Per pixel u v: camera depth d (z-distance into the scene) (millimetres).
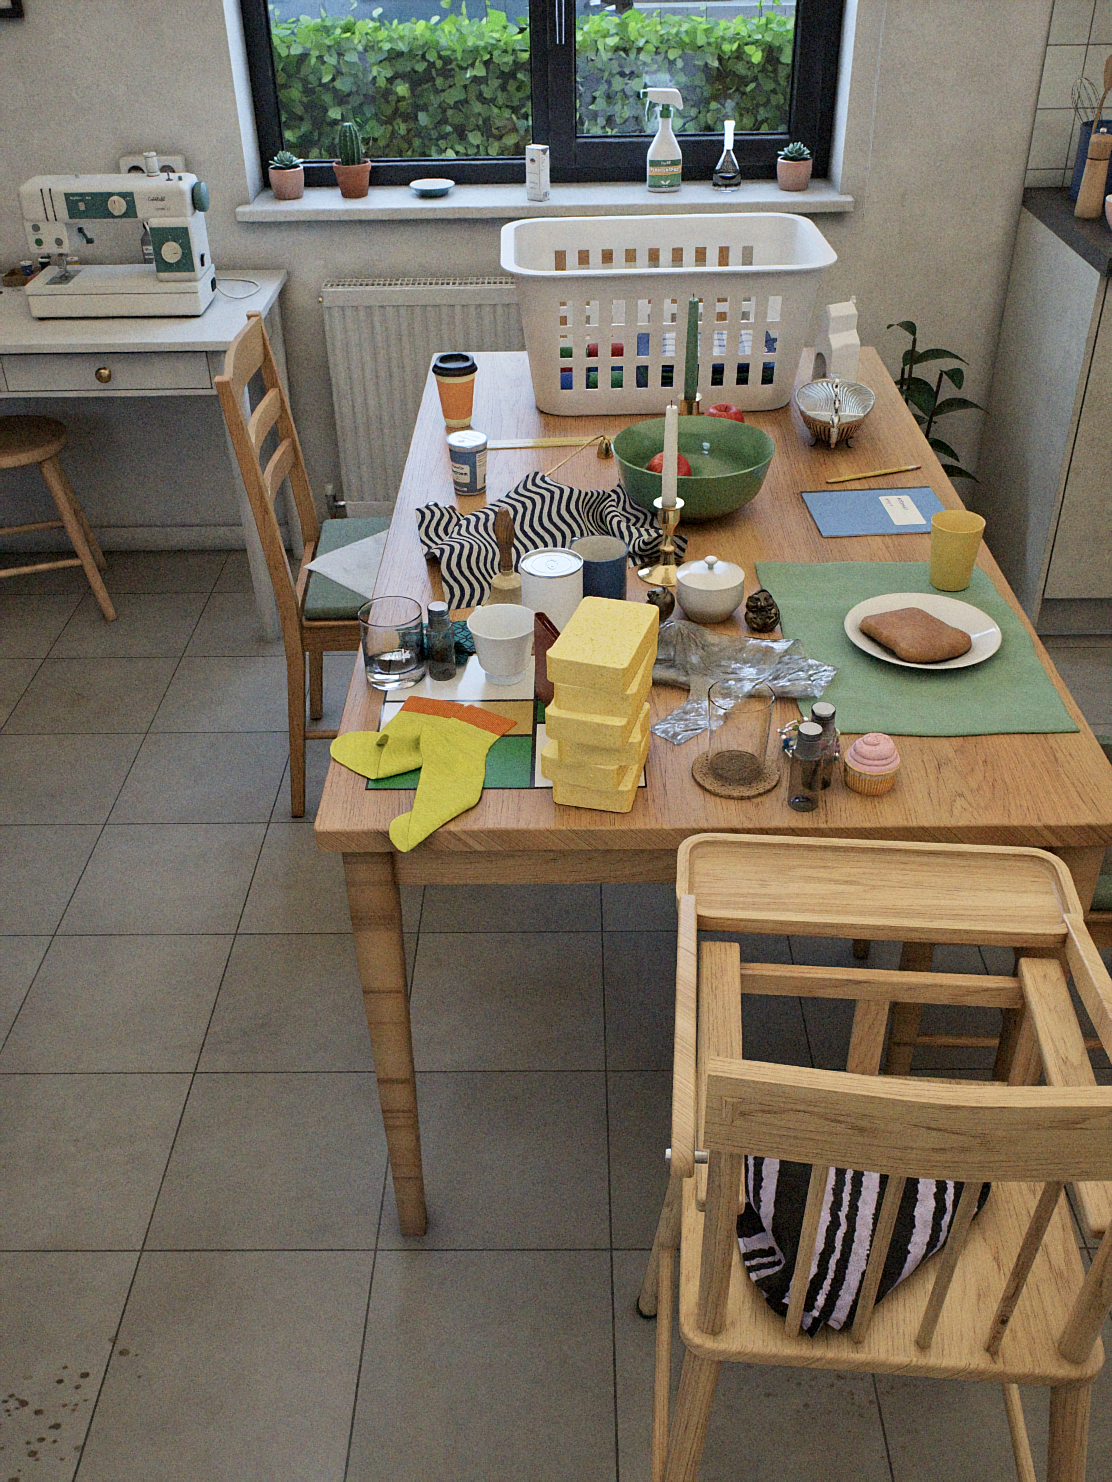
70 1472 1674
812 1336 1184
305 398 3544
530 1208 1979
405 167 3390
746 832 1490
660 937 2449
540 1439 1697
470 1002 2324
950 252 3323
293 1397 1748
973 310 3401
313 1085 2177
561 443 2389
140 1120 2125
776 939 2439
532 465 2319
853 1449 1679
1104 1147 967
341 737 1640
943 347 3453
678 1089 1105
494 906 2527
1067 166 3203
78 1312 1854
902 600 1863
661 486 2027
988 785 1541
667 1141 2074
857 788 1531
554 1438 1698
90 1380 1772
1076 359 2908
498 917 2501
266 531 2406
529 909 2518
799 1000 2314
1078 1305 1131
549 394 2478
